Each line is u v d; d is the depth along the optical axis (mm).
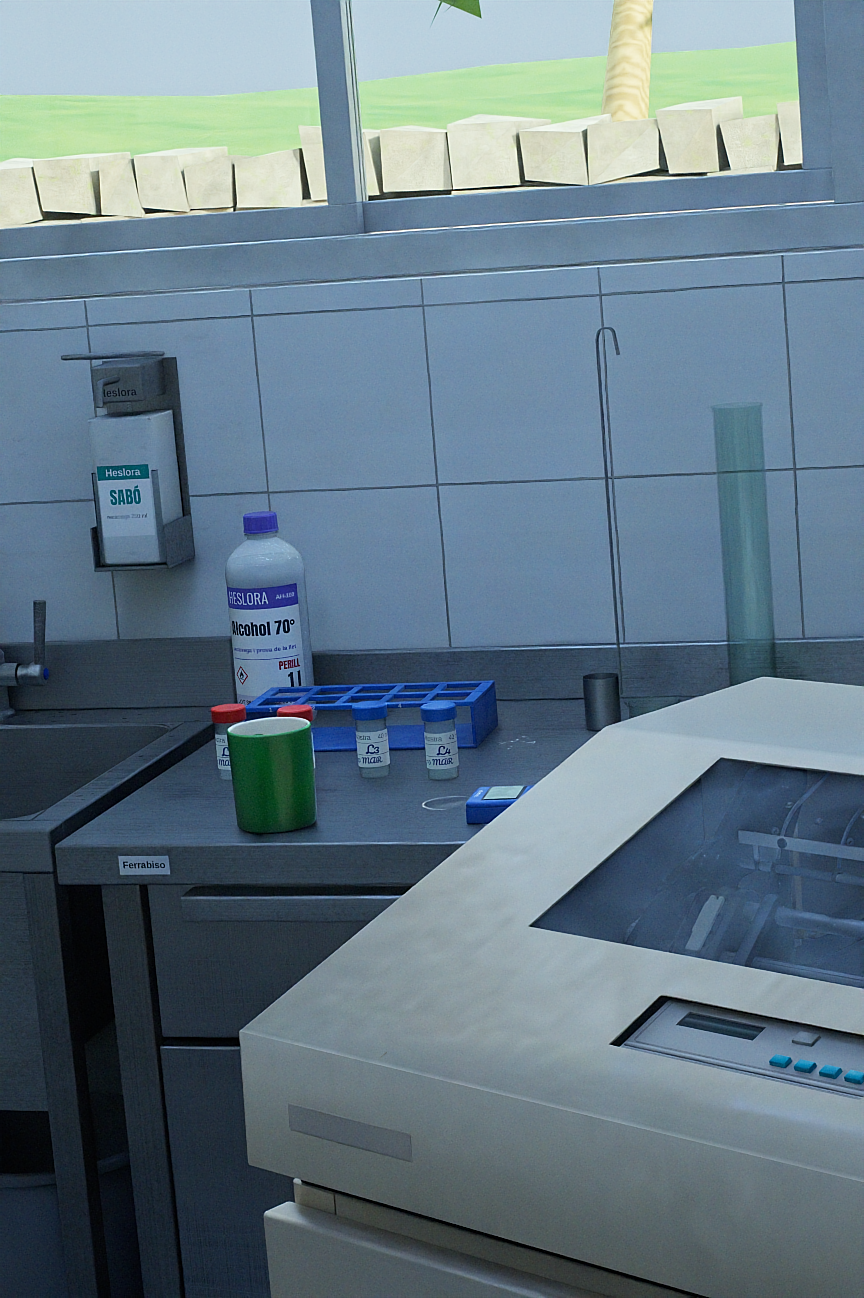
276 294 3223
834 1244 1586
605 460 2972
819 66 3090
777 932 2034
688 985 1798
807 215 3087
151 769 3043
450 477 3211
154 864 2694
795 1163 1599
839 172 3069
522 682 3198
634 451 3149
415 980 1905
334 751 3019
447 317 3175
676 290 3101
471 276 3159
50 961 2815
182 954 2739
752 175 3132
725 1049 1733
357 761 2966
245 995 2730
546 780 2111
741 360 3097
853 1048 1694
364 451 3232
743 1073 1704
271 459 3264
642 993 1805
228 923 2719
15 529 3366
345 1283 1897
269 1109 1905
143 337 3276
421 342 3189
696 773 2051
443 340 3182
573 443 3165
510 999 1846
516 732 3042
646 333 3119
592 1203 1711
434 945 1939
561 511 3184
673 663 3147
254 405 3256
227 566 3148
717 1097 1678
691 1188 1654
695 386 3116
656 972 1823
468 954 1915
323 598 3280
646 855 2192
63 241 3332
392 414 3215
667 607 3174
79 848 2712
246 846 2666
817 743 2051
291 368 3236
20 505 3359
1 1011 2845
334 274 3242
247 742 2674
